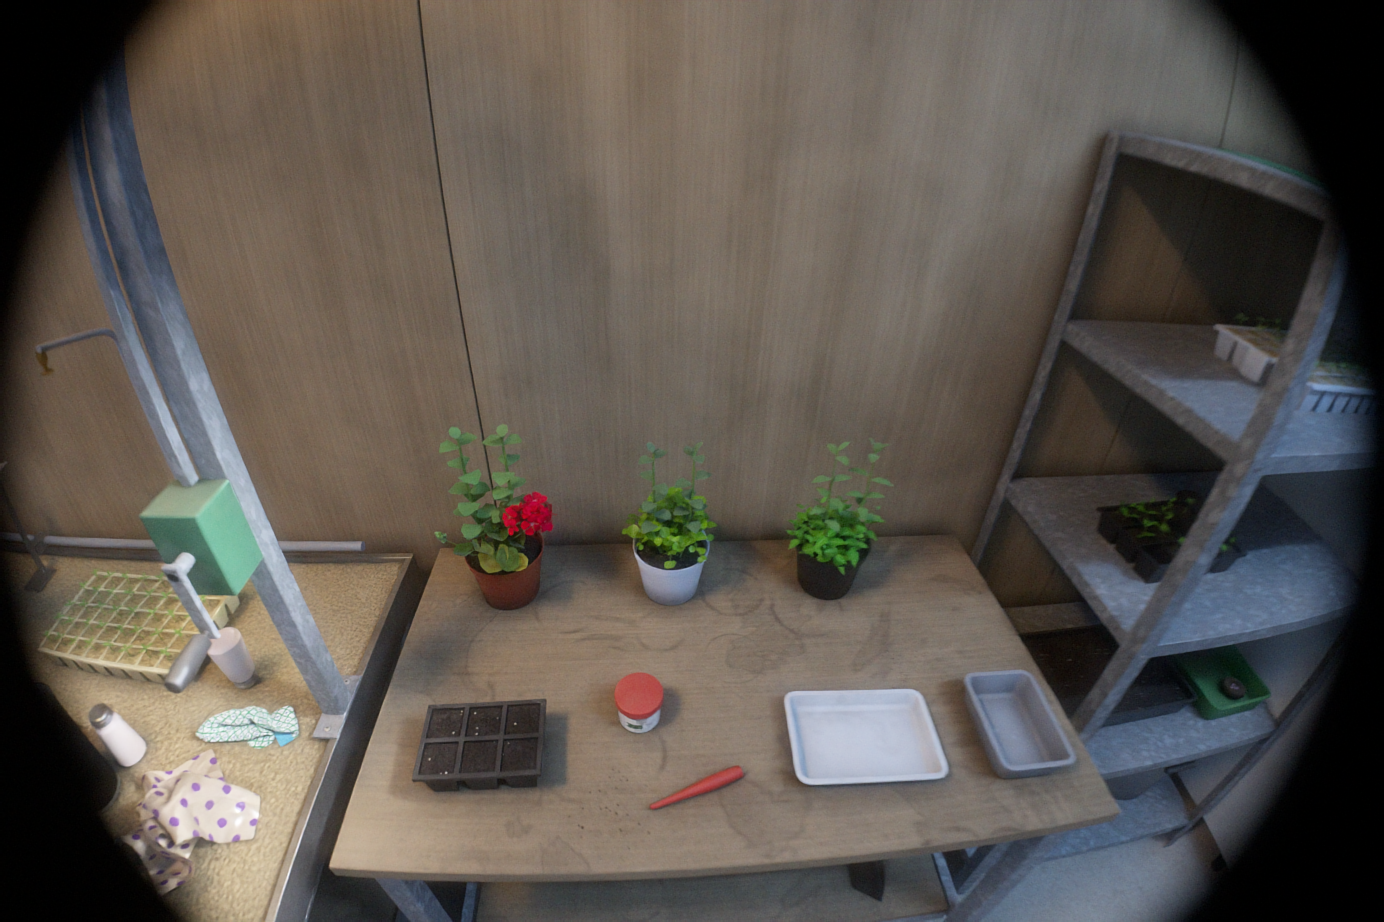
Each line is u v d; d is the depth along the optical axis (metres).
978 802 0.796
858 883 1.175
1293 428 0.717
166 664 0.892
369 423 1.074
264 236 0.882
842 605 1.115
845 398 1.110
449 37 0.763
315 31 0.740
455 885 1.349
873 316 1.026
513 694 0.939
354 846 0.722
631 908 1.135
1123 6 0.771
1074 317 1.048
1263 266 1.006
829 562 1.077
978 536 1.306
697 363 1.052
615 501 1.205
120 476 1.096
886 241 0.957
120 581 1.037
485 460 1.133
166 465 1.090
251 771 0.805
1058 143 0.883
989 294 1.016
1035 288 1.014
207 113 0.777
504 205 0.891
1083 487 1.192
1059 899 1.312
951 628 1.070
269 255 0.899
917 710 0.909
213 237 0.874
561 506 1.203
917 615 1.096
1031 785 0.813
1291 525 1.083
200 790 0.707
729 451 1.157
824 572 1.073
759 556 1.222
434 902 0.904
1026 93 0.842
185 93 0.757
